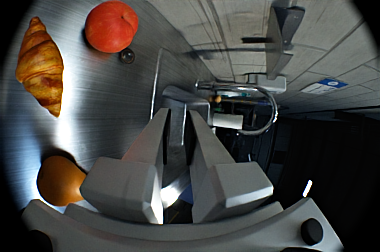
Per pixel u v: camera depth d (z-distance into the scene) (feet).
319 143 15.018
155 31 0.741
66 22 0.198
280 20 0.539
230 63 1.708
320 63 0.811
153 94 0.863
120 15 0.289
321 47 0.575
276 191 23.274
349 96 1.048
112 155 0.584
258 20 0.662
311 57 0.813
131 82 0.665
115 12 0.261
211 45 1.257
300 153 21.864
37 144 0.188
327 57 0.638
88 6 0.250
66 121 0.326
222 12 0.680
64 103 0.310
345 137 8.009
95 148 0.478
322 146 13.801
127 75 0.625
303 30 0.530
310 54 0.775
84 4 0.225
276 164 25.297
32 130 0.169
